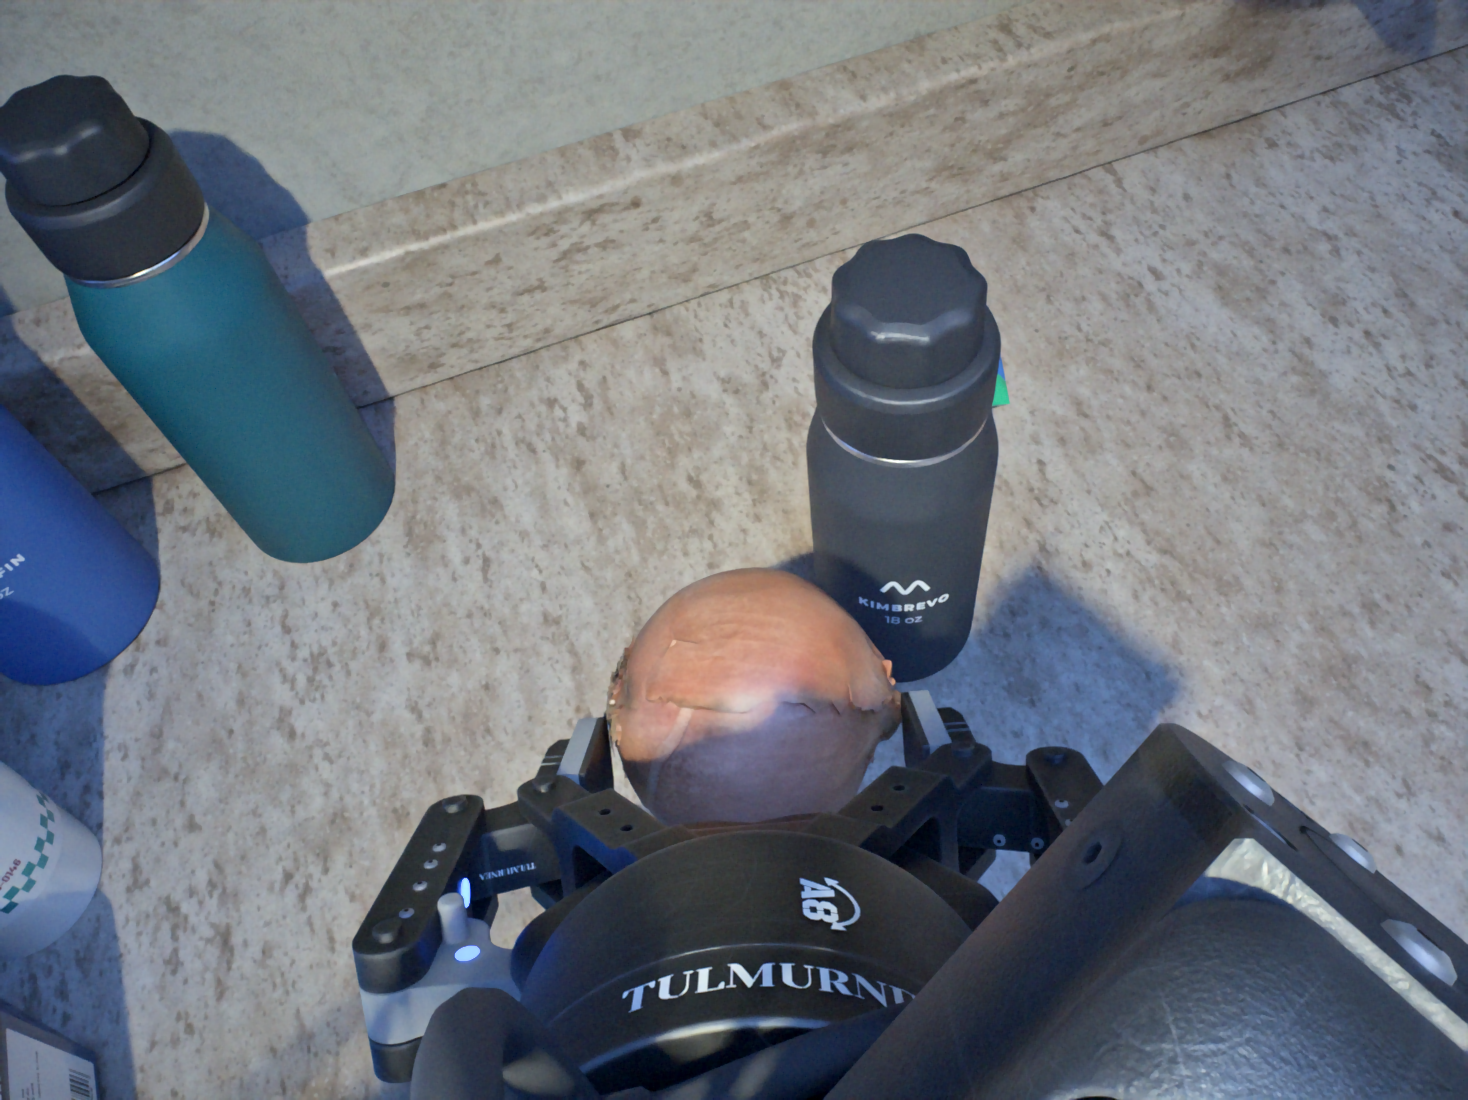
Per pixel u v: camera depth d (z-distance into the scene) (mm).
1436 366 588
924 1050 78
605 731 280
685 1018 119
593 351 655
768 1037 117
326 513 562
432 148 586
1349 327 609
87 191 408
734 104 611
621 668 280
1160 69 651
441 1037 71
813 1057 109
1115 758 487
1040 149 667
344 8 516
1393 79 719
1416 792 466
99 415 587
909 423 366
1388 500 546
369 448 578
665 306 664
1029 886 81
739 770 252
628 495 594
